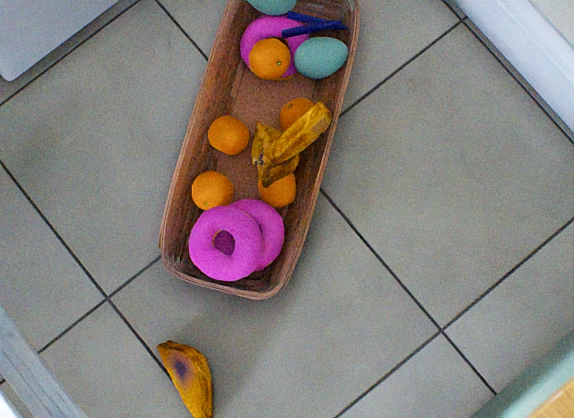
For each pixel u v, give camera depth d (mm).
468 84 1817
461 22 1842
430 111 1809
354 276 1755
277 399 1717
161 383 1723
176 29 1843
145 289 1754
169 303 1749
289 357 1730
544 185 1781
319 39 1745
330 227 1771
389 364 1726
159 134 1806
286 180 1723
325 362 1727
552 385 926
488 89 1815
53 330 1742
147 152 1800
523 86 1818
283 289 1697
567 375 898
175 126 1808
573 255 1757
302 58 1741
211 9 1849
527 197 1777
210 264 1688
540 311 1739
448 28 1838
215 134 1744
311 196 1725
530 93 1815
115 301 1751
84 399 1719
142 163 1796
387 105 1811
